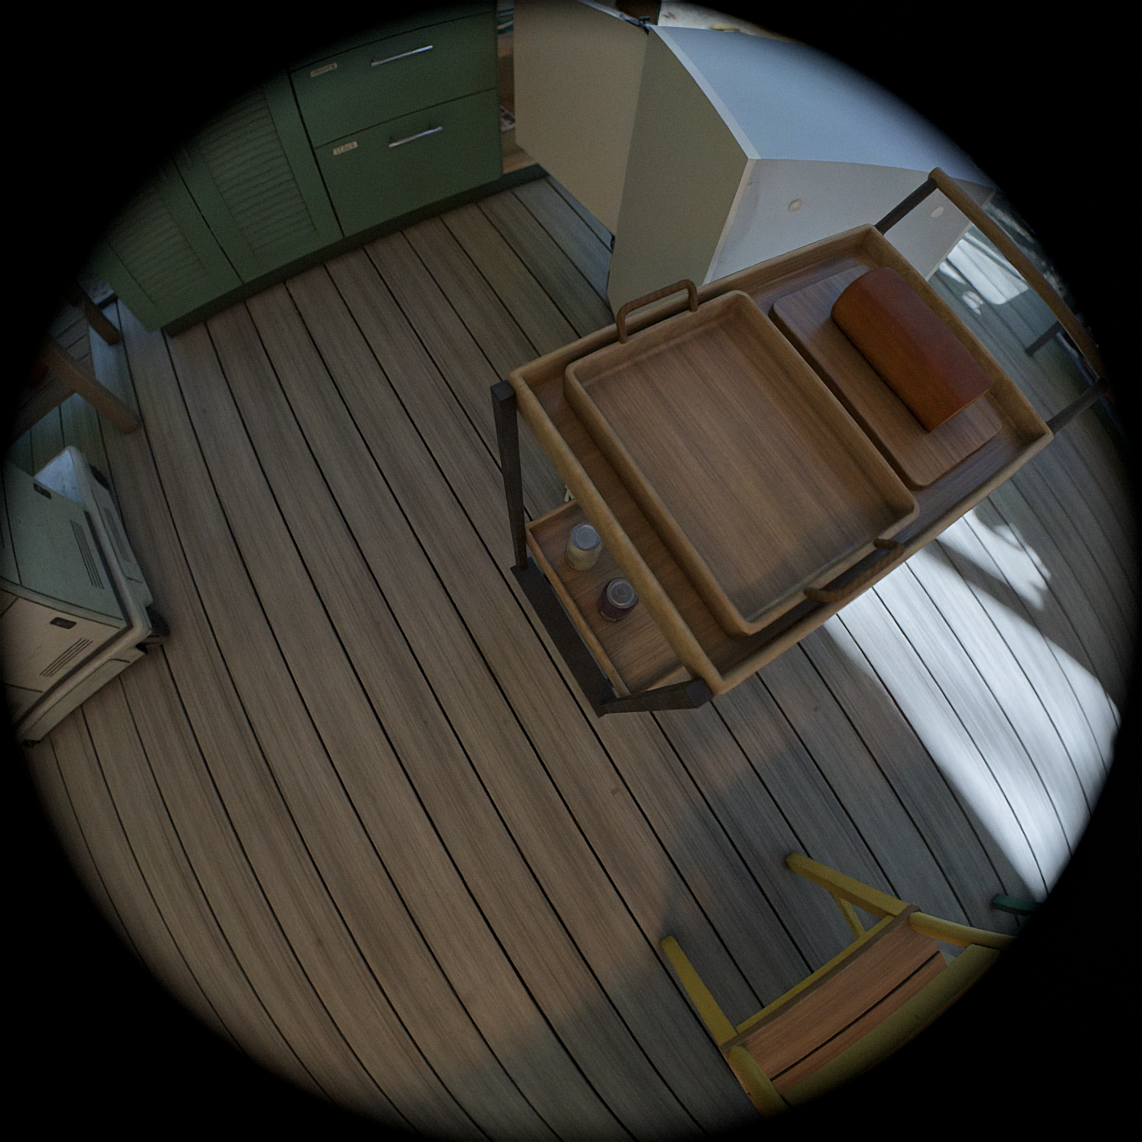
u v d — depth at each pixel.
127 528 1.288
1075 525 1.470
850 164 0.725
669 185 0.975
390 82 1.142
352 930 1.059
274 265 1.436
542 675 1.246
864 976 0.694
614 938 1.088
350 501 1.345
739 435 0.564
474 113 1.350
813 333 0.602
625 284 1.382
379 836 1.122
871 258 0.673
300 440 1.388
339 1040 0.983
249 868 1.080
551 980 1.055
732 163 0.744
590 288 1.594
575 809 1.164
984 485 0.540
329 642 1.239
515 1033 1.017
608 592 0.875
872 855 1.173
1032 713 1.283
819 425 0.574
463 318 1.533
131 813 1.088
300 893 1.074
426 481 1.373
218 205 1.177
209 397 1.414
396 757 1.178
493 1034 1.013
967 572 1.392
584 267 1.619
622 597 0.871
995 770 1.234
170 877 1.056
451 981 1.042
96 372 1.426
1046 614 1.371
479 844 1.131
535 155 1.484
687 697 0.468
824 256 0.657
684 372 0.584
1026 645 1.339
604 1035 1.025
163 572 1.261
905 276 0.642
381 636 1.251
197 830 1.093
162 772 1.123
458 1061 0.990
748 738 1.230
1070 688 1.309
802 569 0.523
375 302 1.536
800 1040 0.663
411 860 1.112
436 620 1.269
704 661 0.463
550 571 0.958
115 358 1.443
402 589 1.287
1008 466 0.550
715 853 1.151
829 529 0.538
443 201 1.620
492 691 1.229
